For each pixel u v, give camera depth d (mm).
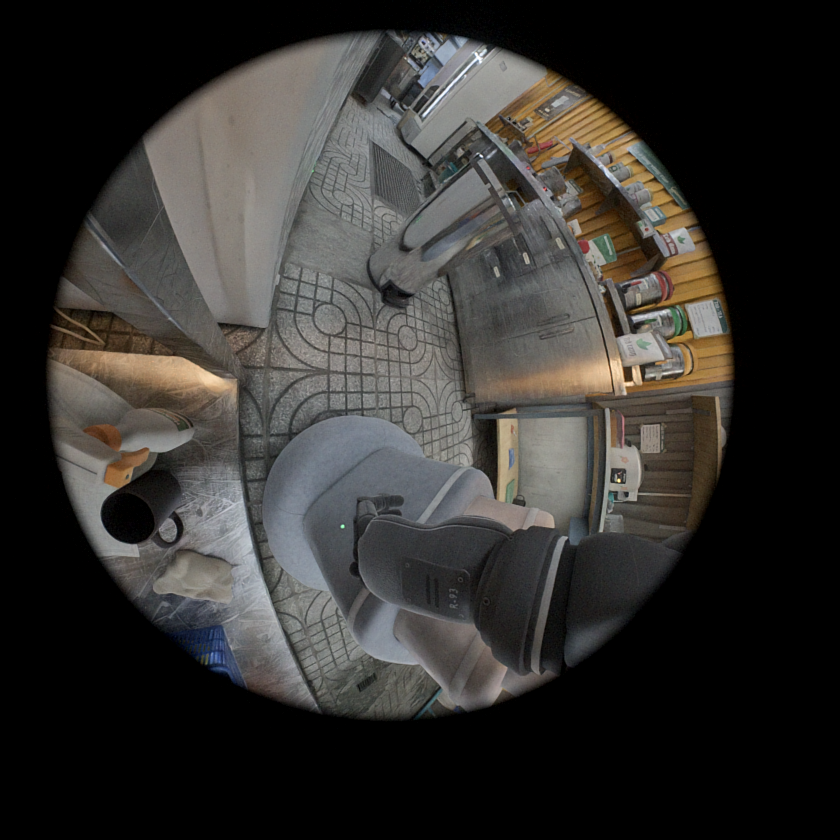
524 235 746
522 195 1154
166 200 77
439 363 997
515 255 804
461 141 1004
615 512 622
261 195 114
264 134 65
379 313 770
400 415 760
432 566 66
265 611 190
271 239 171
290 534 285
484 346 983
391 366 769
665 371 425
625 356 449
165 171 56
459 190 370
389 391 742
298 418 505
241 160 78
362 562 89
